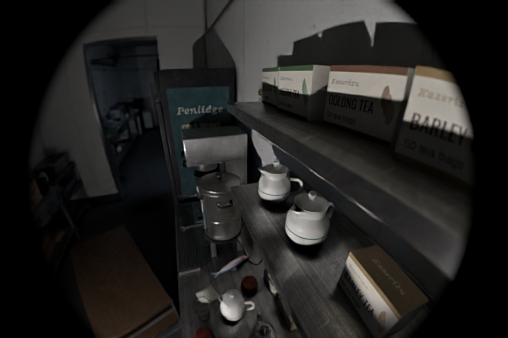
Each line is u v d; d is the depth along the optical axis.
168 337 1.510
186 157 1.239
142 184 3.819
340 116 0.343
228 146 1.301
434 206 0.142
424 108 0.188
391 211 0.160
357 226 0.577
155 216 2.960
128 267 1.632
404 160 0.221
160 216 2.964
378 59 0.428
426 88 0.181
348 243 0.557
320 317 0.374
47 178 2.143
